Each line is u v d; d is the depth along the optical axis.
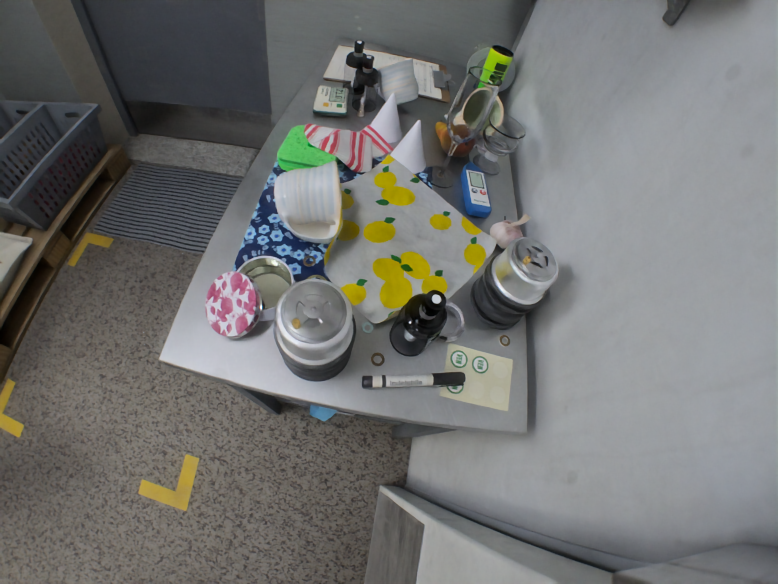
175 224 1.289
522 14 0.727
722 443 0.162
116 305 1.078
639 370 0.264
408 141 0.550
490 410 0.406
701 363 0.199
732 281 0.183
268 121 1.415
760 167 0.164
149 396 0.959
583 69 0.436
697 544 0.150
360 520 0.907
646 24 0.288
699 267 0.217
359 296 0.452
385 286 0.466
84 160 1.119
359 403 0.386
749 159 0.173
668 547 0.170
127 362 0.992
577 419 0.335
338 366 0.379
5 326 0.917
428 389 0.408
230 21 0.994
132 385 0.961
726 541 0.132
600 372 0.319
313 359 0.323
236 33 1.038
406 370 0.415
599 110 0.390
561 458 0.340
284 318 0.298
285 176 0.434
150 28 0.998
